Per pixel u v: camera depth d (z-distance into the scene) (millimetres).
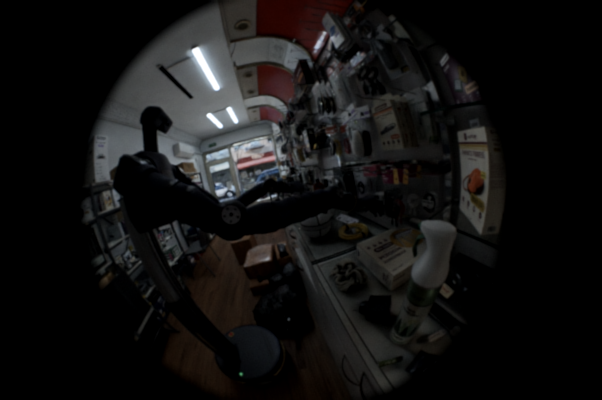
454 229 108
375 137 624
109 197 794
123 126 1162
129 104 1039
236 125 4456
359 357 195
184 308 468
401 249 390
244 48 1257
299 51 1041
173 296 448
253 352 676
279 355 652
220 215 291
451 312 130
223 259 2575
